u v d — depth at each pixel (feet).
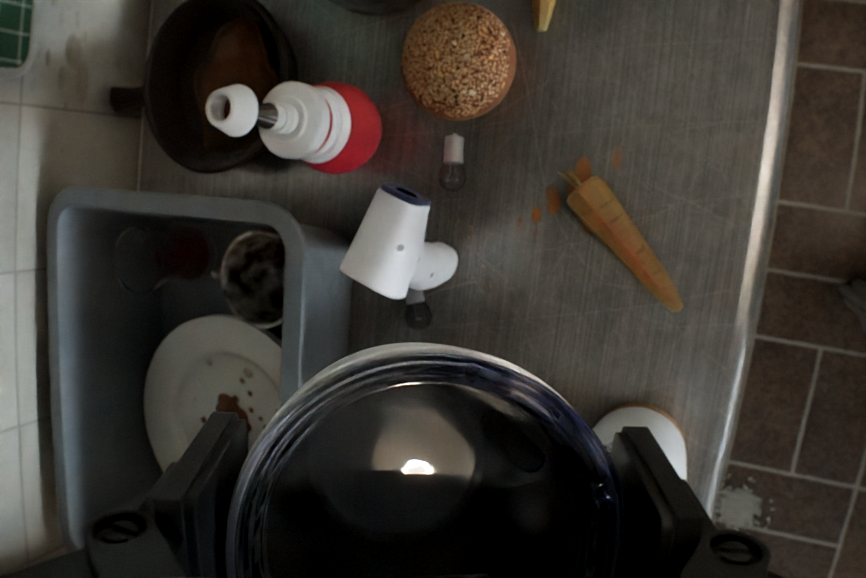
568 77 1.742
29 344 2.029
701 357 1.700
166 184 2.293
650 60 1.657
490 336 1.912
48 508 2.178
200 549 0.399
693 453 1.734
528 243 1.839
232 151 2.135
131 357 2.245
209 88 2.137
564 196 1.786
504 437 0.730
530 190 1.819
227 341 2.131
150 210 1.782
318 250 1.786
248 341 2.096
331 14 1.978
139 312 2.250
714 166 1.632
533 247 1.835
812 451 4.264
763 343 4.317
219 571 0.439
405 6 1.854
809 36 3.969
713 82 1.606
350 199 2.027
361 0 1.753
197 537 0.394
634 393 1.777
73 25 1.966
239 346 2.115
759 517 4.444
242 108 1.444
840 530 4.237
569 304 1.816
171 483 0.399
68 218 1.957
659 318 1.730
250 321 1.951
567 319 1.823
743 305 1.647
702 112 1.626
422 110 1.907
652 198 1.700
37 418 2.095
